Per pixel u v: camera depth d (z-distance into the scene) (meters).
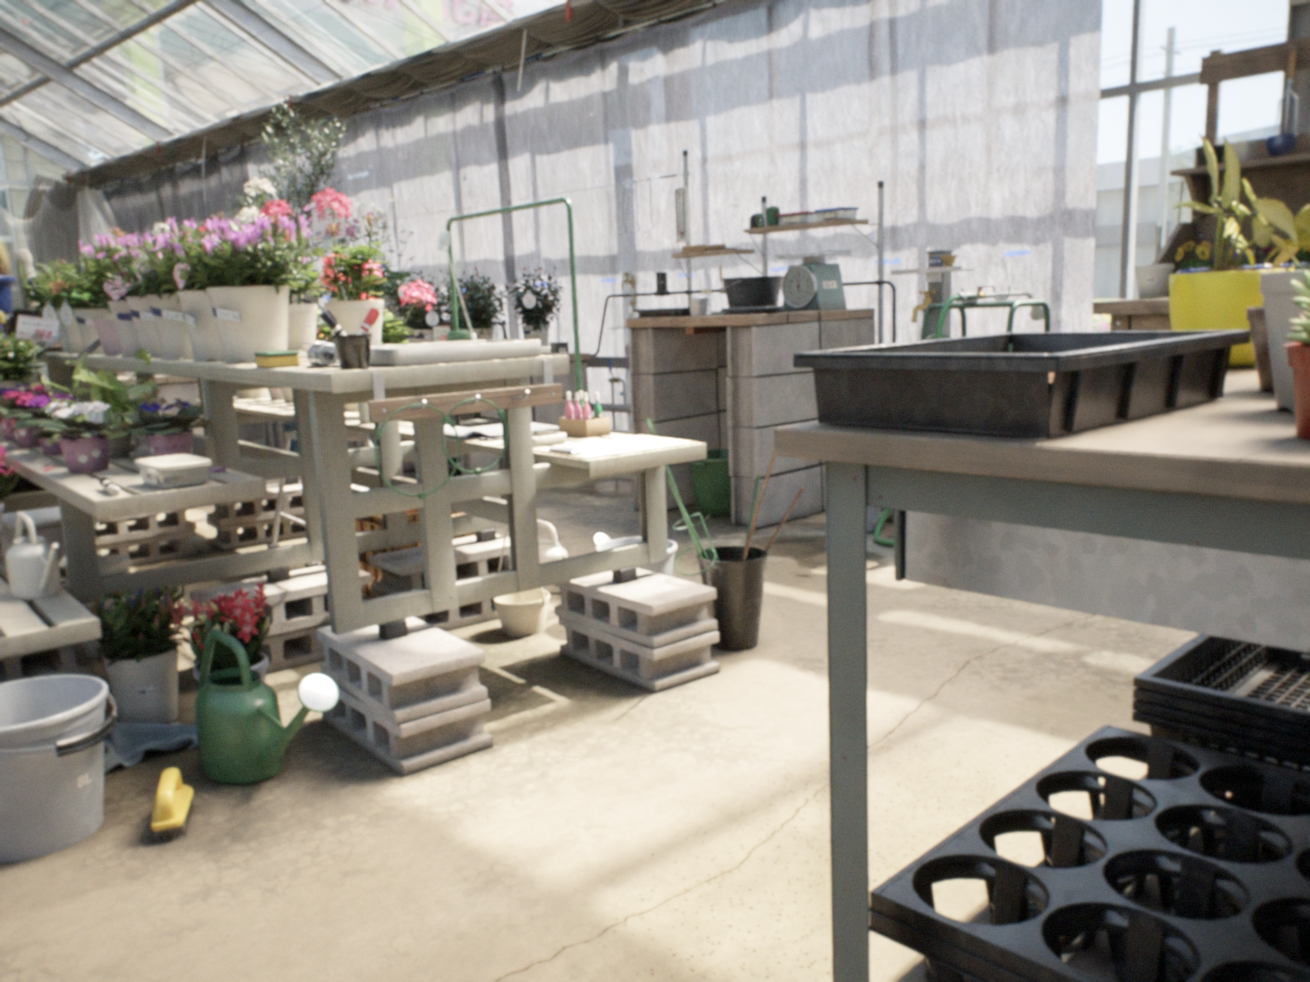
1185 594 0.810
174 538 3.912
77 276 3.488
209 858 1.738
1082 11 3.923
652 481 2.569
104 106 9.321
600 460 2.298
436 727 2.075
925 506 0.830
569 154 5.983
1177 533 0.700
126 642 2.258
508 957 1.438
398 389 2.137
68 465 2.398
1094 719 2.144
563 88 5.918
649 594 2.444
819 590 3.157
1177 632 2.656
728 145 5.164
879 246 4.460
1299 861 1.055
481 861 1.689
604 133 5.752
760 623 2.860
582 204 5.978
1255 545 0.668
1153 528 0.710
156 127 9.630
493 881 1.628
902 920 0.992
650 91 5.485
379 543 2.862
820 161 4.803
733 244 5.232
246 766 1.993
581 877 1.629
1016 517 0.778
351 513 2.102
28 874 1.717
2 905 1.629
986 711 2.205
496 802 1.887
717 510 4.278
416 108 6.901
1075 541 0.864
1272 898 0.981
